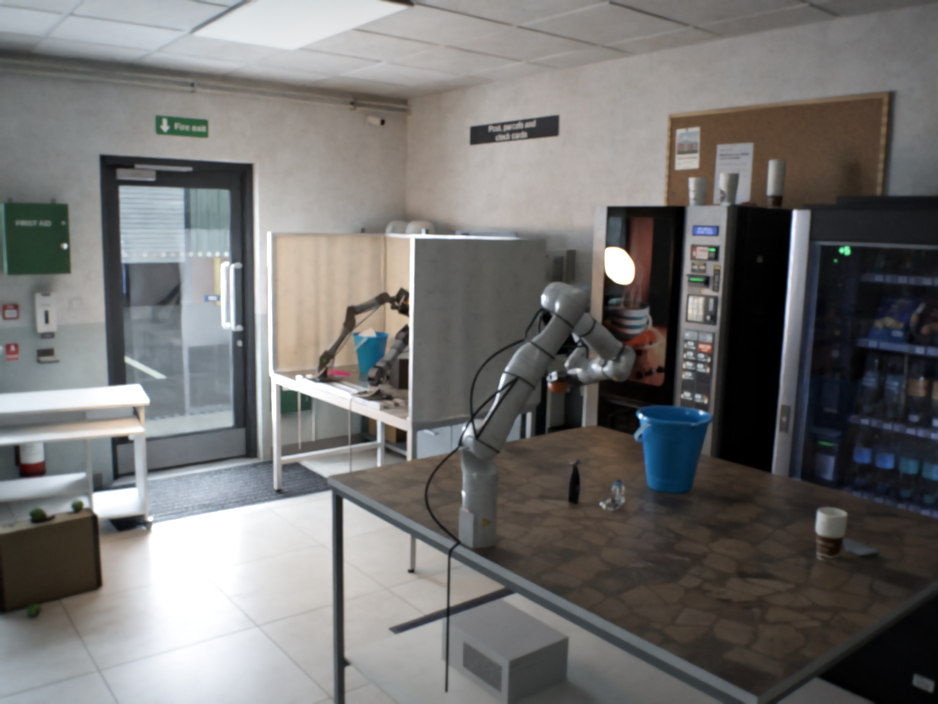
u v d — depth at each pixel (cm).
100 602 357.7
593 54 444.8
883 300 280.5
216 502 494.7
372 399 418.5
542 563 201.1
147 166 516.2
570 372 247.0
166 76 502.1
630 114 449.2
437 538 219.6
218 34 405.4
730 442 329.3
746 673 150.9
